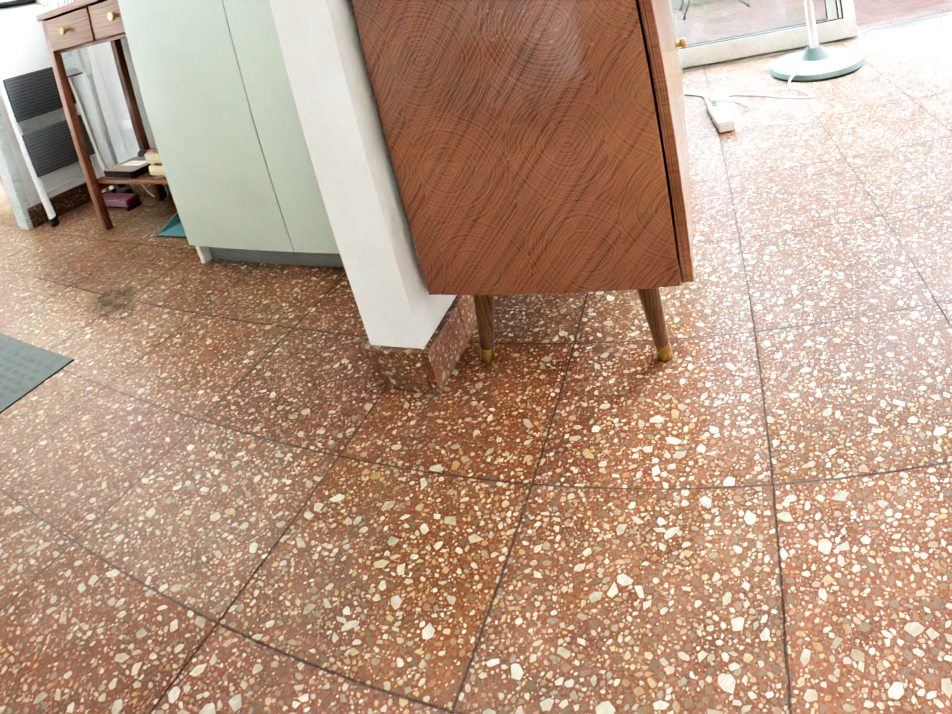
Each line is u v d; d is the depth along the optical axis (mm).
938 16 2099
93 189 1878
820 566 387
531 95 771
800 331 757
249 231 1391
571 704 322
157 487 664
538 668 364
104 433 790
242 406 863
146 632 417
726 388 695
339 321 1117
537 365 865
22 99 2054
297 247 1342
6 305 1324
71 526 571
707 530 479
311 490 656
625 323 920
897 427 514
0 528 549
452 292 859
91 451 741
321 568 519
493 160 802
